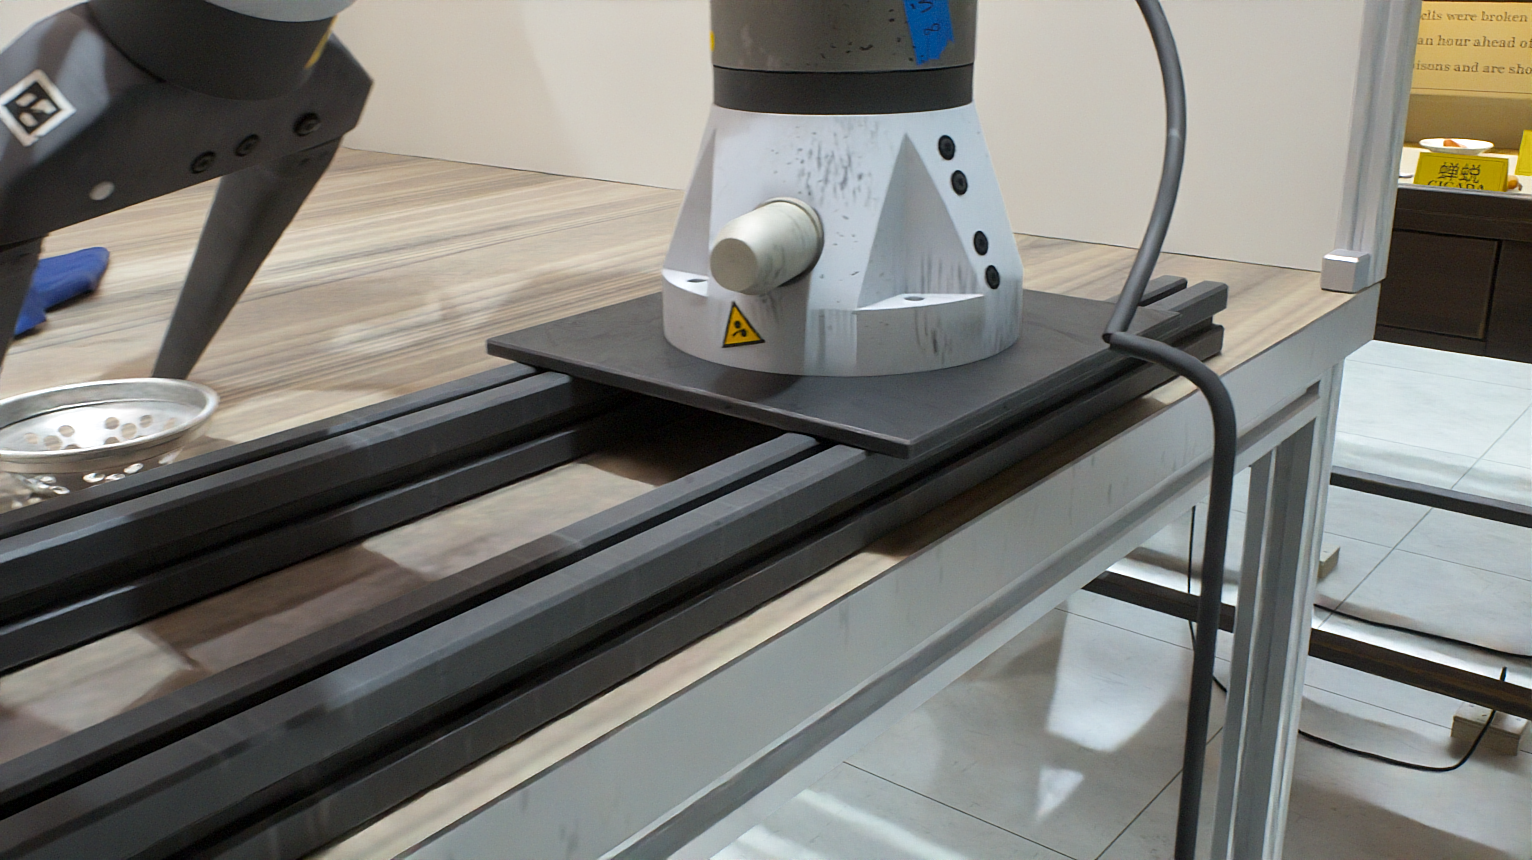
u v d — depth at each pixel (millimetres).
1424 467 2964
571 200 985
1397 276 1436
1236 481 2902
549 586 318
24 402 484
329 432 425
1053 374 449
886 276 451
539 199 990
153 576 370
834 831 1773
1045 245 818
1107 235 814
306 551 405
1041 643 2241
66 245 855
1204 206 772
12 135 332
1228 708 795
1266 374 613
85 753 254
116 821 239
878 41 434
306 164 436
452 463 447
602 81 1040
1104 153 802
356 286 740
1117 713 2035
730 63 456
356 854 274
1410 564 2506
